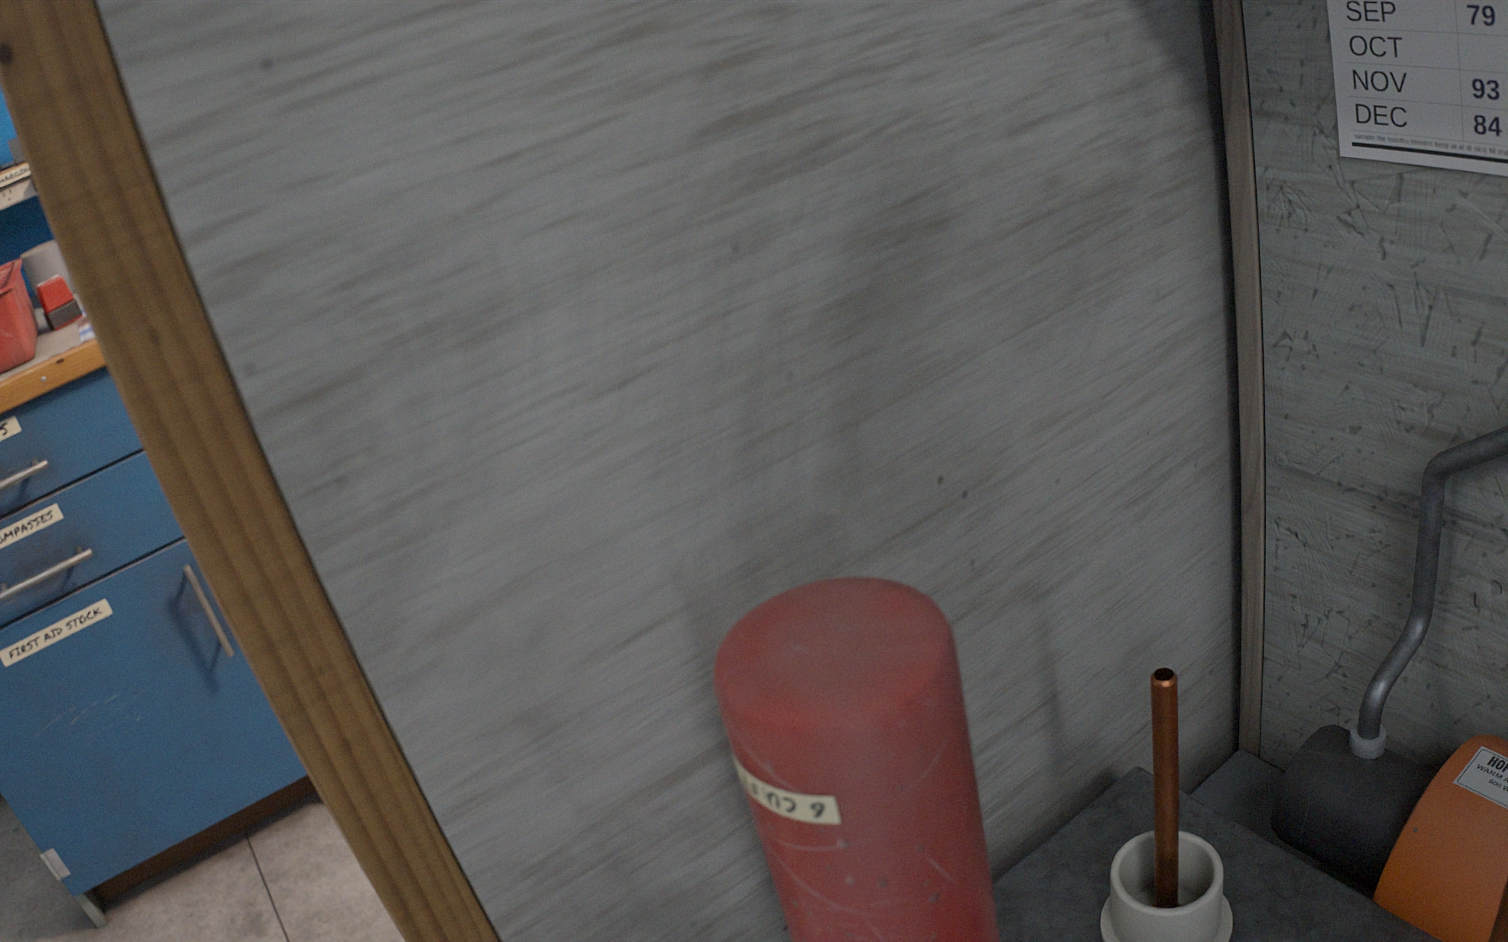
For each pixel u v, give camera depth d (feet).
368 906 5.542
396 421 1.369
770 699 1.166
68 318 5.329
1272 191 2.023
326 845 6.011
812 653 1.218
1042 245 1.918
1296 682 2.473
